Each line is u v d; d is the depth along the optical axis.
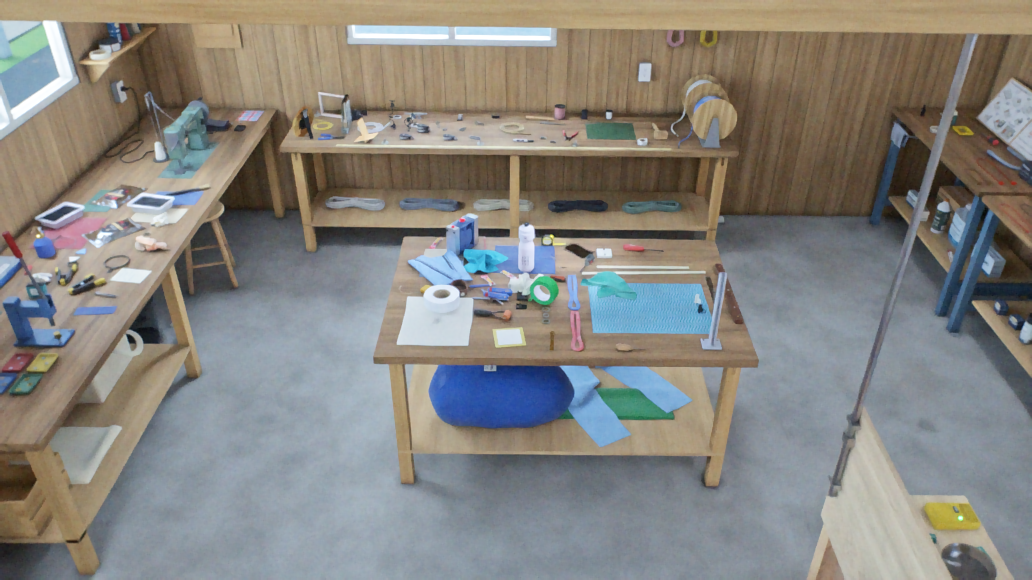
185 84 5.593
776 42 5.441
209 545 3.538
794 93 5.634
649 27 1.723
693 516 3.709
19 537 3.290
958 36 5.420
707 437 3.825
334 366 4.576
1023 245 5.232
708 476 3.824
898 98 5.654
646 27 1.723
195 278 5.315
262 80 5.578
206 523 3.638
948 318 5.049
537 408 3.710
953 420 4.270
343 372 4.533
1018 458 4.044
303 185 5.339
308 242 5.575
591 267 3.977
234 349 4.693
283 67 5.529
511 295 3.750
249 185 6.013
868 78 5.576
